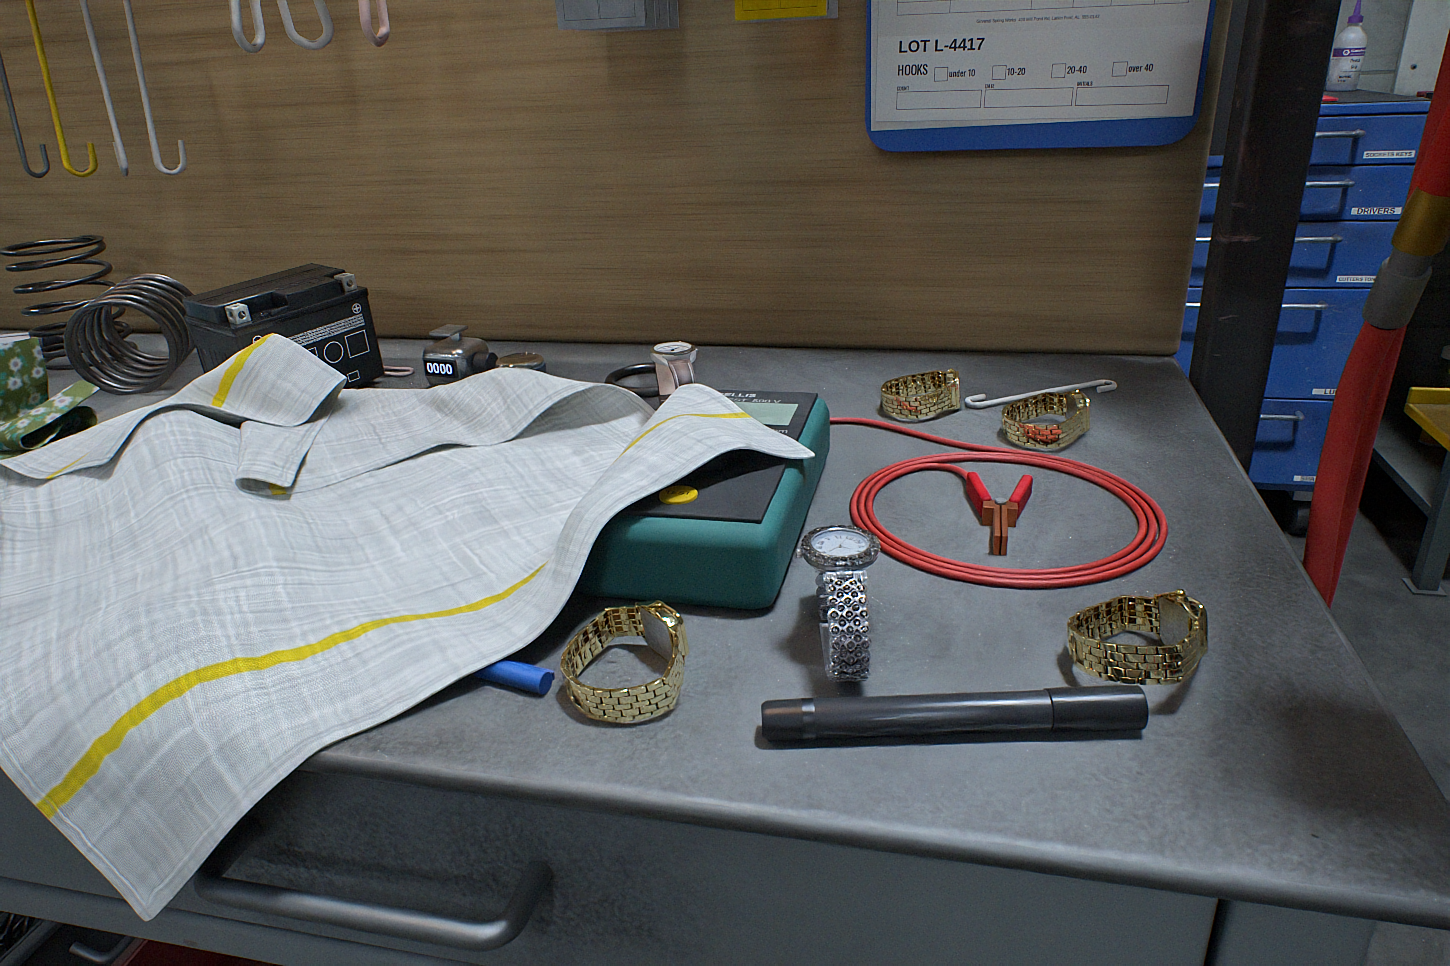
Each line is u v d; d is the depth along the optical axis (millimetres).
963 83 689
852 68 722
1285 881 291
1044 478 561
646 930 404
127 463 574
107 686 394
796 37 723
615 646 422
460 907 425
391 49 797
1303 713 360
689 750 357
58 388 816
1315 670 384
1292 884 291
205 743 376
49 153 913
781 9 618
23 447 654
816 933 381
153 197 907
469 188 831
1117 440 608
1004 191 733
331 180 858
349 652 413
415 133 822
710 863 379
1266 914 322
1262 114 618
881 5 682
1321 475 572
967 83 689
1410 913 283
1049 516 516
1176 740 350
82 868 481
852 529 405
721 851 375
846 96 731
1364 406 551
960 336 786
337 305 735
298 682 399
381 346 891
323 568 482
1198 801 322
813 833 323
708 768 348
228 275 923
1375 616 2012
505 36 771
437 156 826
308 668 406
